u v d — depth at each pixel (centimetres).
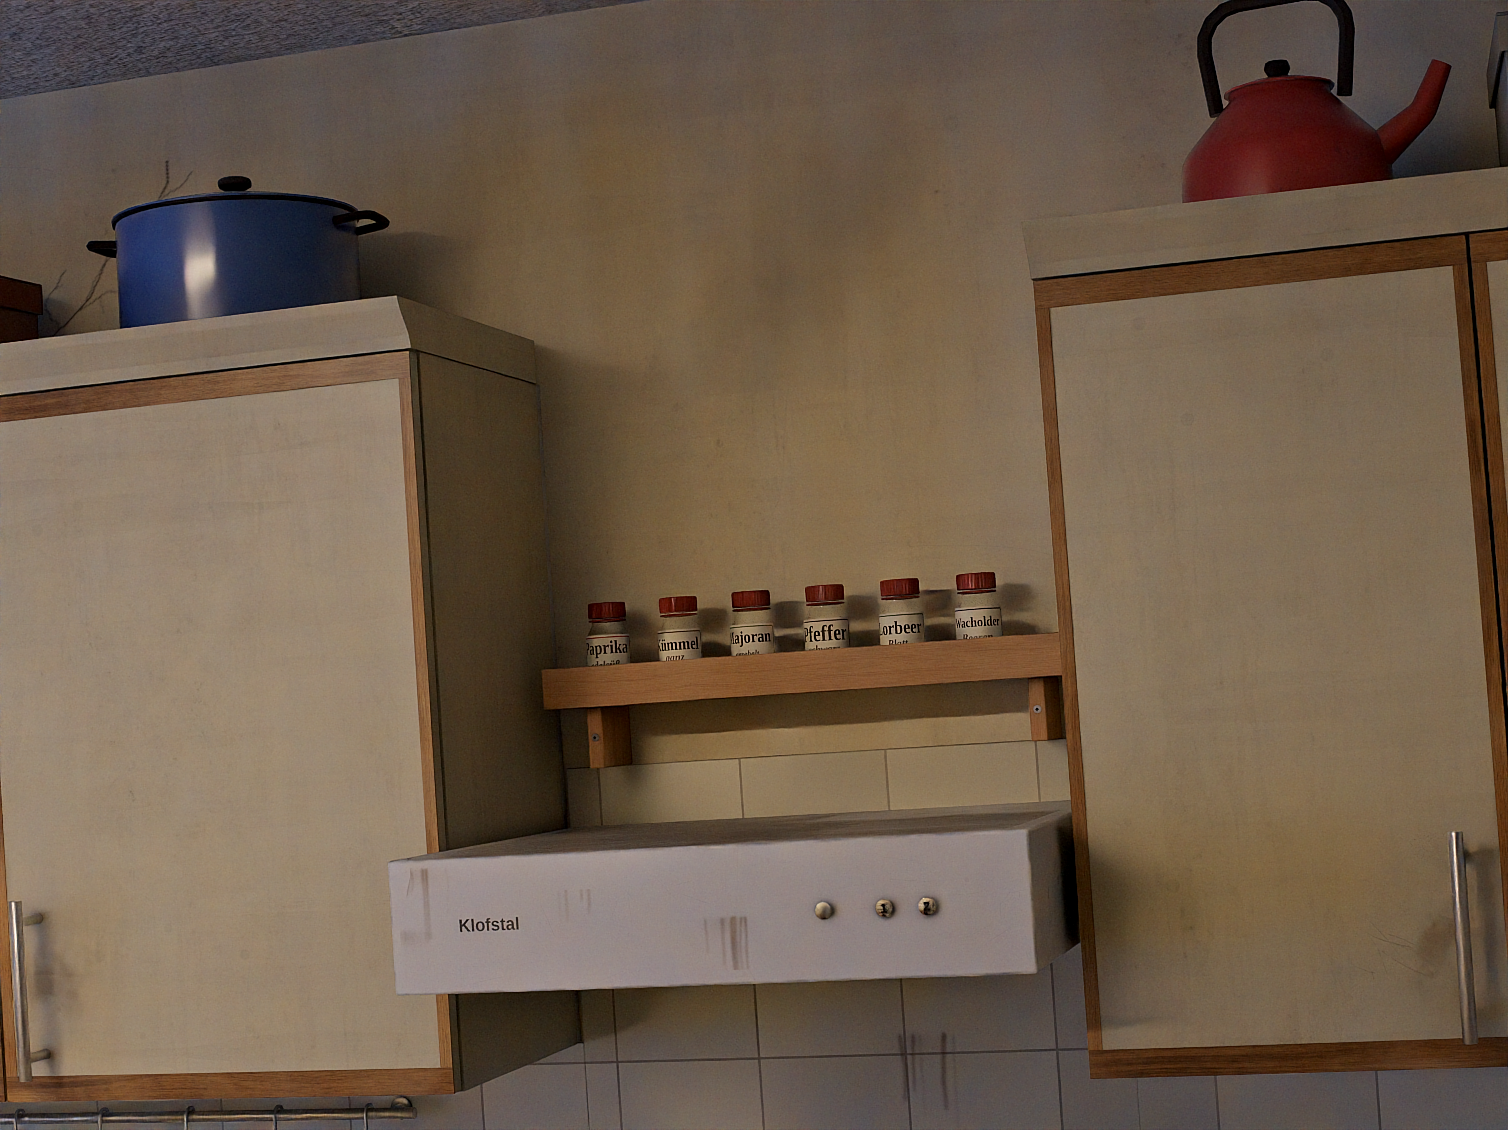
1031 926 200.2
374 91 269.6
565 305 262.8
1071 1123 245.0
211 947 235.3
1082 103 248.5
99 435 240.1
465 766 236.2
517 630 251.6
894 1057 250.1
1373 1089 237.2
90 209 278.7
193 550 237.0
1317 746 208.0
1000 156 250.6
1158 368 212.5
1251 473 210.1
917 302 252.5
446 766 231.9
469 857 213.8
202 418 237.1
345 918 231.6
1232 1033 209.2
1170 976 210.7
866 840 204.1
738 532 256.9
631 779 258.5
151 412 238.6
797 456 255.5
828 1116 251.7
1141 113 246.8
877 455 253.2
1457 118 238.5
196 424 237.3
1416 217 206.3
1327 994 207.2
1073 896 218.9
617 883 209.9
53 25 254.9
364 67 270.0
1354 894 206.8
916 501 251.9
